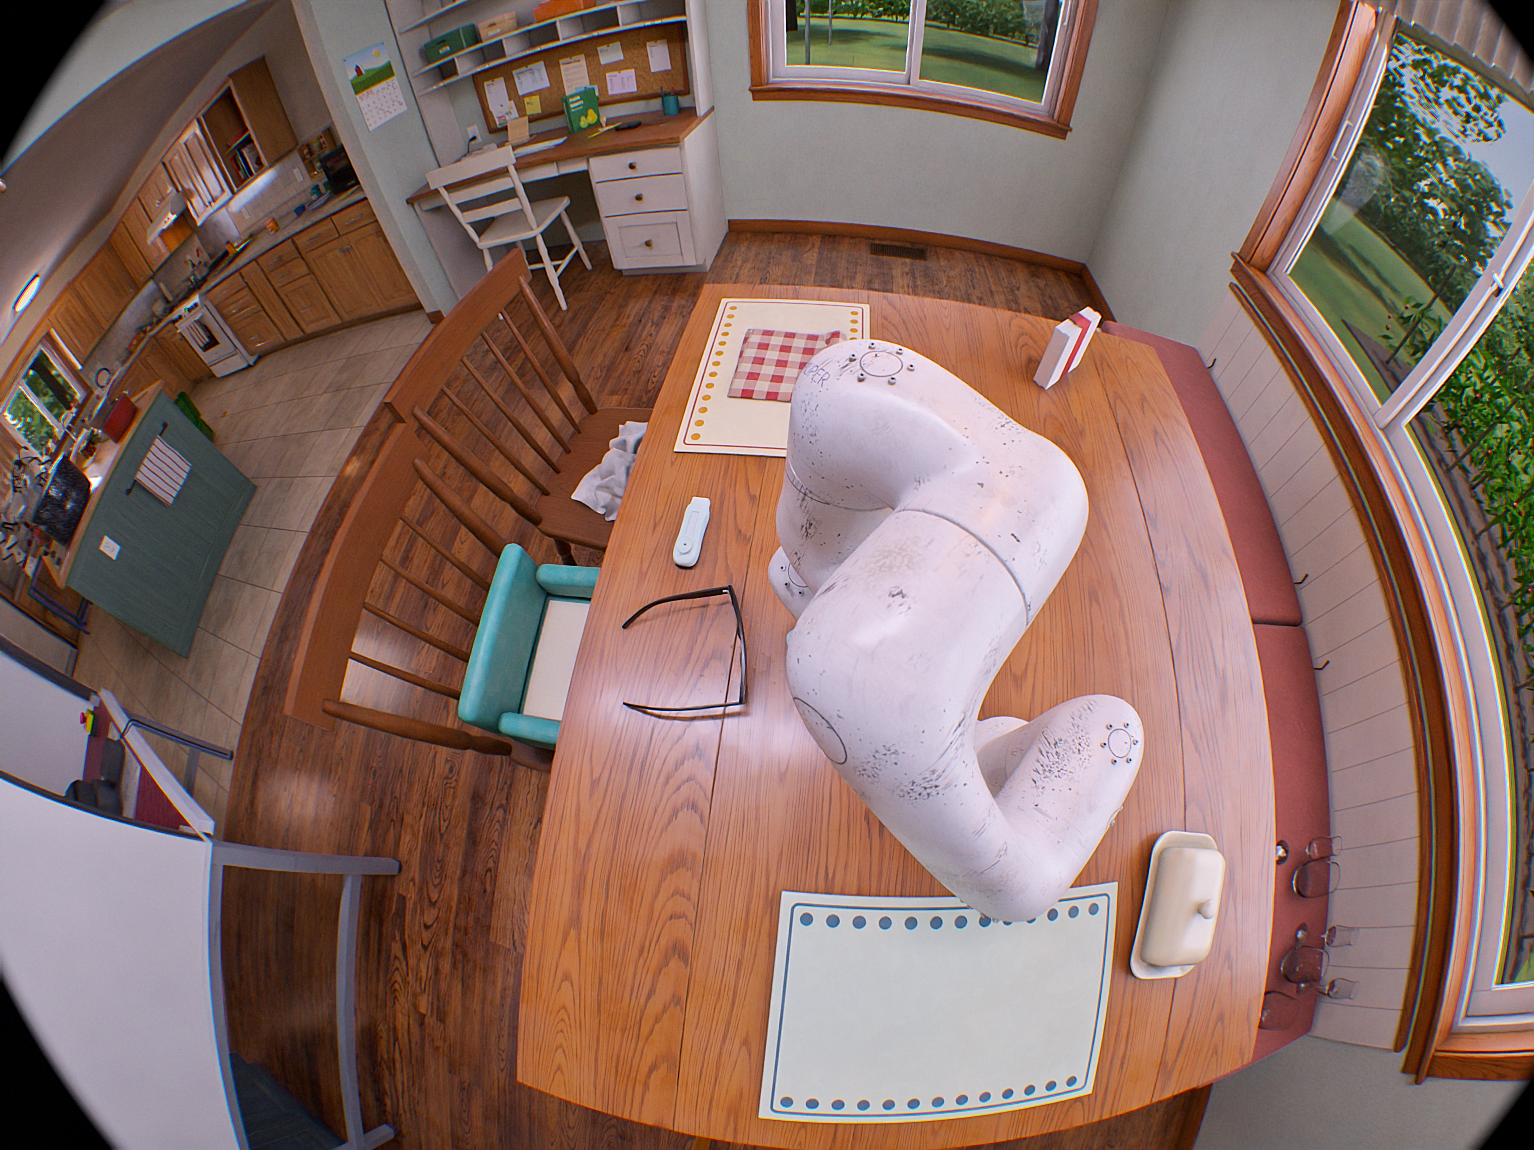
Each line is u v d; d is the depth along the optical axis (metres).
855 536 0.300
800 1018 0.406
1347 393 0.775
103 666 1.192
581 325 2.087
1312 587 0.895
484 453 1.746
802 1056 0.383
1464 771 0.329
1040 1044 0.370
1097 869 0.468
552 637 0.825
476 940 0.992
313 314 2.127
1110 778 0.264
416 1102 0.677
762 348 0.831
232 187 1.250
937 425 0.208
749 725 0.561
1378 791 0.552
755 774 0.536
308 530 1.615
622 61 1.534
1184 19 0.813
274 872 0.965
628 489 0.710
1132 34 1.063
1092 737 0.280
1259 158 0.822
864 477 0.237
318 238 1.644
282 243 1.592
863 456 0.227
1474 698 0.372
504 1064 0.816
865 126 1.842
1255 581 0.965
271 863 0.602
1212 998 0.358
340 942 0.757
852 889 0.477
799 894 0.472
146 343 1.712
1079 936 0.429
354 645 1.381
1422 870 0.342
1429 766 0.428
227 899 0.852
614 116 1.814
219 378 2.486
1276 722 0.801
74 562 0.577
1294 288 0.930
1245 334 1.120
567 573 0.807
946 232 2.310
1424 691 0.484
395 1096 0.667
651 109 1.795
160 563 1.131
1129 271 1.832
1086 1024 0.374
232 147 1.024
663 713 0.567
